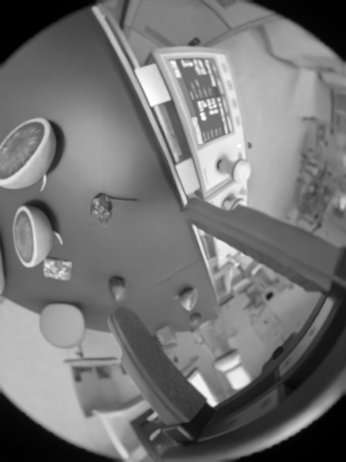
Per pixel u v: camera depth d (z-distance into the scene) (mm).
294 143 1456
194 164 272
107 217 176
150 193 204
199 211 61
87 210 175
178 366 2812
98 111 107
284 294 3102
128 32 137
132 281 317
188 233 295
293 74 621
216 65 146
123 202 193
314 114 1180
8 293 161
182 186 301
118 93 102
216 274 698
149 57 114
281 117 1081
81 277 242
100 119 114
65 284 234
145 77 135
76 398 556
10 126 53
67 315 247
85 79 73
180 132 235
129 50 92
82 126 109
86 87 80
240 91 785
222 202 379
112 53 63
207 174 302
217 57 132
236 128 263
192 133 228
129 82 99
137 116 131
